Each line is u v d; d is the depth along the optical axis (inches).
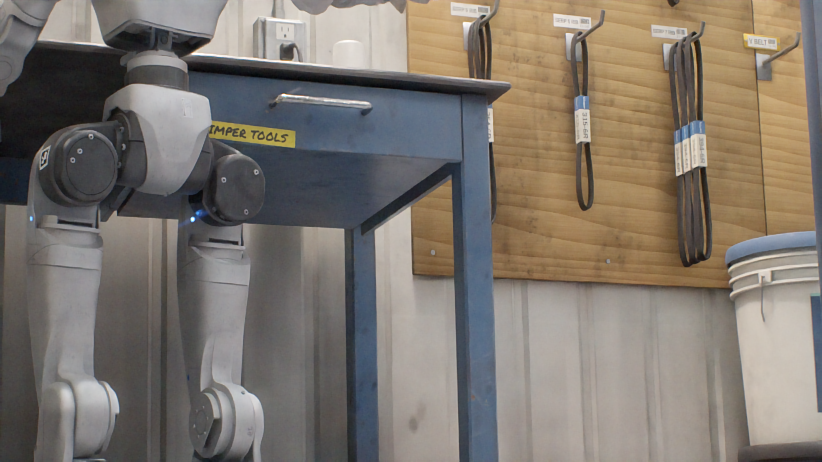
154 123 82.32
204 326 85.40
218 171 85.21
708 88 134.34
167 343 114.58
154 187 83.57
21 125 101.79
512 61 128.02
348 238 117.66
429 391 121.20
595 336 127.15
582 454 124.89
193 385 85.63
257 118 91.86
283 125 92.37
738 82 135.55
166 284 115.35
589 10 131.48
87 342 81.17
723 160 133.60
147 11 83.05
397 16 125.86
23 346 110.88
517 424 123.59
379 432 119.54
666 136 132.00
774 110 136.38
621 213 129.15
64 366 80.23
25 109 98.42
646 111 131.73
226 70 91.99
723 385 130.60
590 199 127.06
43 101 96.90
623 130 130.61
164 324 114.89
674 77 131.60
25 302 111.47
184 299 86.85
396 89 95.40
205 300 85.47
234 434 82.91
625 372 127.55
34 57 88.83
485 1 128.10
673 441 128.00
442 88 96.49
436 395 121.34
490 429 93.83
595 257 127.57
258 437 84.14
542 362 125.06
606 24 131.83
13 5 79.96
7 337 110.60
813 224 135.74
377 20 125.56
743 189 133.81
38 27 81.25
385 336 121.08
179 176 83.55
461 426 94.59
